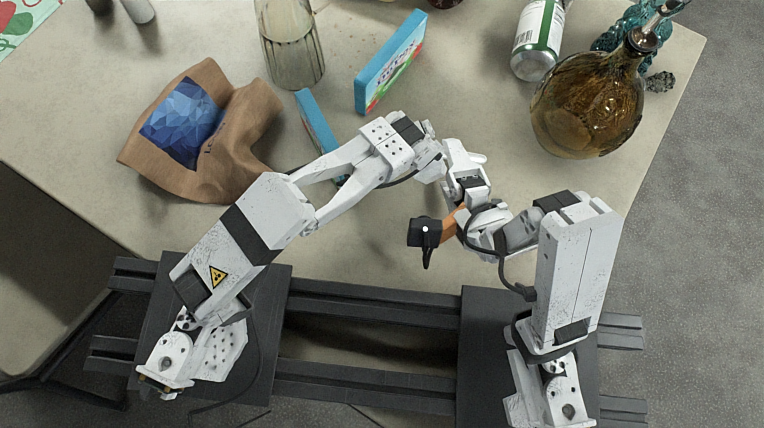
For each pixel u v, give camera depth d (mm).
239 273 377
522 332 424
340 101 667
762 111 1535
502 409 494
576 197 342
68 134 643
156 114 591
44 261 863
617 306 1316
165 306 523
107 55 687
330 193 621
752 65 1595
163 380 423
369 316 529
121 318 1283
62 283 851
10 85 668
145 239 596
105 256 862
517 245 386
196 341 454
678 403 1233
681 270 1353
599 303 372
